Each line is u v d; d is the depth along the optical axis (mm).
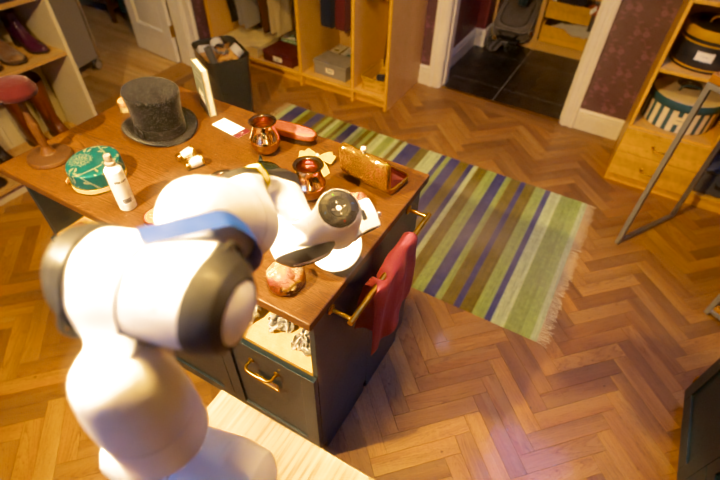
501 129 3477
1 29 2679
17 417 1881
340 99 3691
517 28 4262
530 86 3958
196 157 1539
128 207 1392
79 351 2091
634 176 2962
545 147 3336
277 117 3468
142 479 566
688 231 2781
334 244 873
